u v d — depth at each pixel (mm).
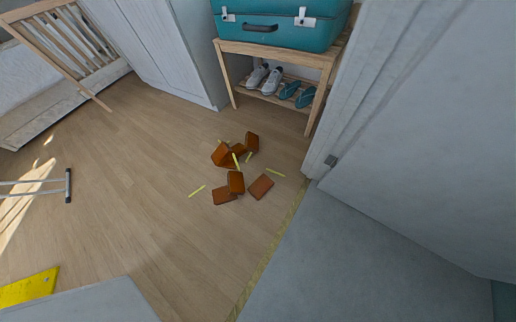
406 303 446
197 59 734
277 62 1058
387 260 526
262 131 955
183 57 733
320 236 609
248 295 519
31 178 973
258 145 856
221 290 537
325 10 366
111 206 776
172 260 609
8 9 1611
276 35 500
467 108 175
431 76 177
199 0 586
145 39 780
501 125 162
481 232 302
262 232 645
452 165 243
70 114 1437
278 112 1035
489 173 210
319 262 557
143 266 601
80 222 738
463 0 134
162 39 699
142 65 1111
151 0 524
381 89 264
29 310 281
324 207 672
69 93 1351
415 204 383
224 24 569
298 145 872
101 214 755
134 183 846
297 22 415
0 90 931
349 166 448
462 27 129
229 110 1099
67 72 947
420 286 465
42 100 1200
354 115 346
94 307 385
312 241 603
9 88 965
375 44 209
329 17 379
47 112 1264
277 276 548
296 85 905
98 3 727
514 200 210
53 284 567
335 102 350
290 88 839
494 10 109
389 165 345
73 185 888
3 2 1553
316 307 479
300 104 805
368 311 452
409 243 544
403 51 201
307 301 492
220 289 539
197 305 514
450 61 155
